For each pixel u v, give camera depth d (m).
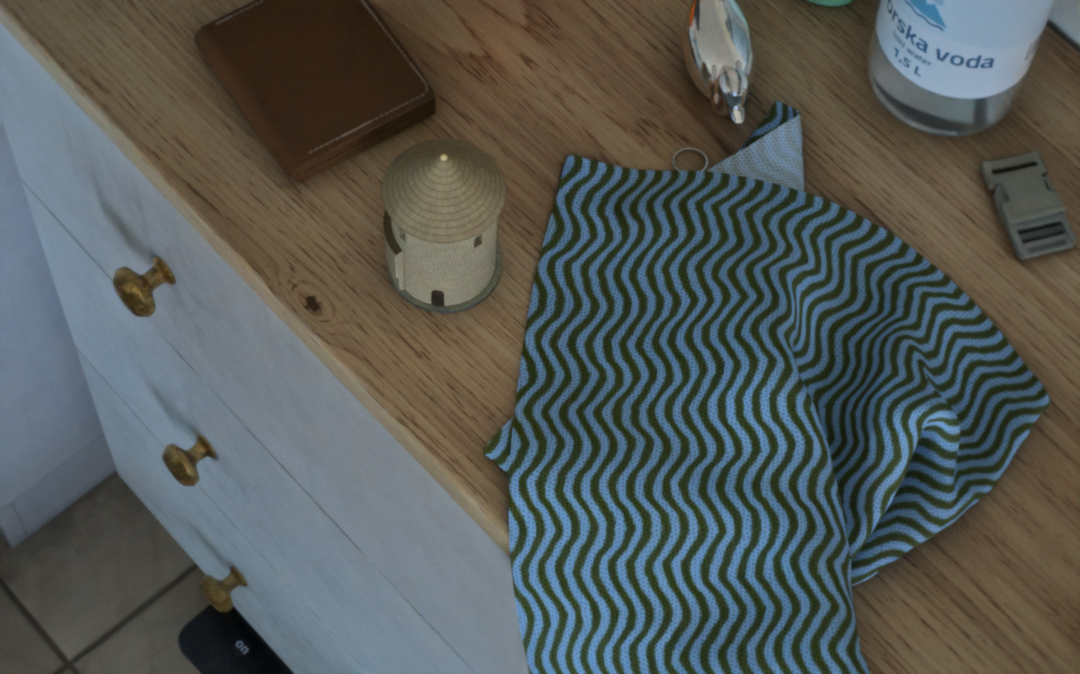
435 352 1.049
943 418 0.999
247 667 1.829
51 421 1.788
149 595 1.884
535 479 1.005
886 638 0.981
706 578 0.973
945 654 0.977
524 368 1.044
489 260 1.046
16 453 1.782
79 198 1.302
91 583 1.888
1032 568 1.000
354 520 1.246
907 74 1.088
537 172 1.103
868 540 0.994
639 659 0.968
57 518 1.918
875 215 1.096
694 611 0.968
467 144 1.022
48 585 1.885
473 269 1.036
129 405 1.587
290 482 1.317
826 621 0.942
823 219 1.086
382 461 1.117
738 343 1.019
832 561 0.962
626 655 0.971
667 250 1.066
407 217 0.999
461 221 0.996
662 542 0.982
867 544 0.993
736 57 1.104
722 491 0.986
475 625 1.176
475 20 1.151
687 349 1.030
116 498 1.930
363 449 1.132
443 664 1.296
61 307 1.669
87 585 1.886
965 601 0.991
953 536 1.007
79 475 1.896
